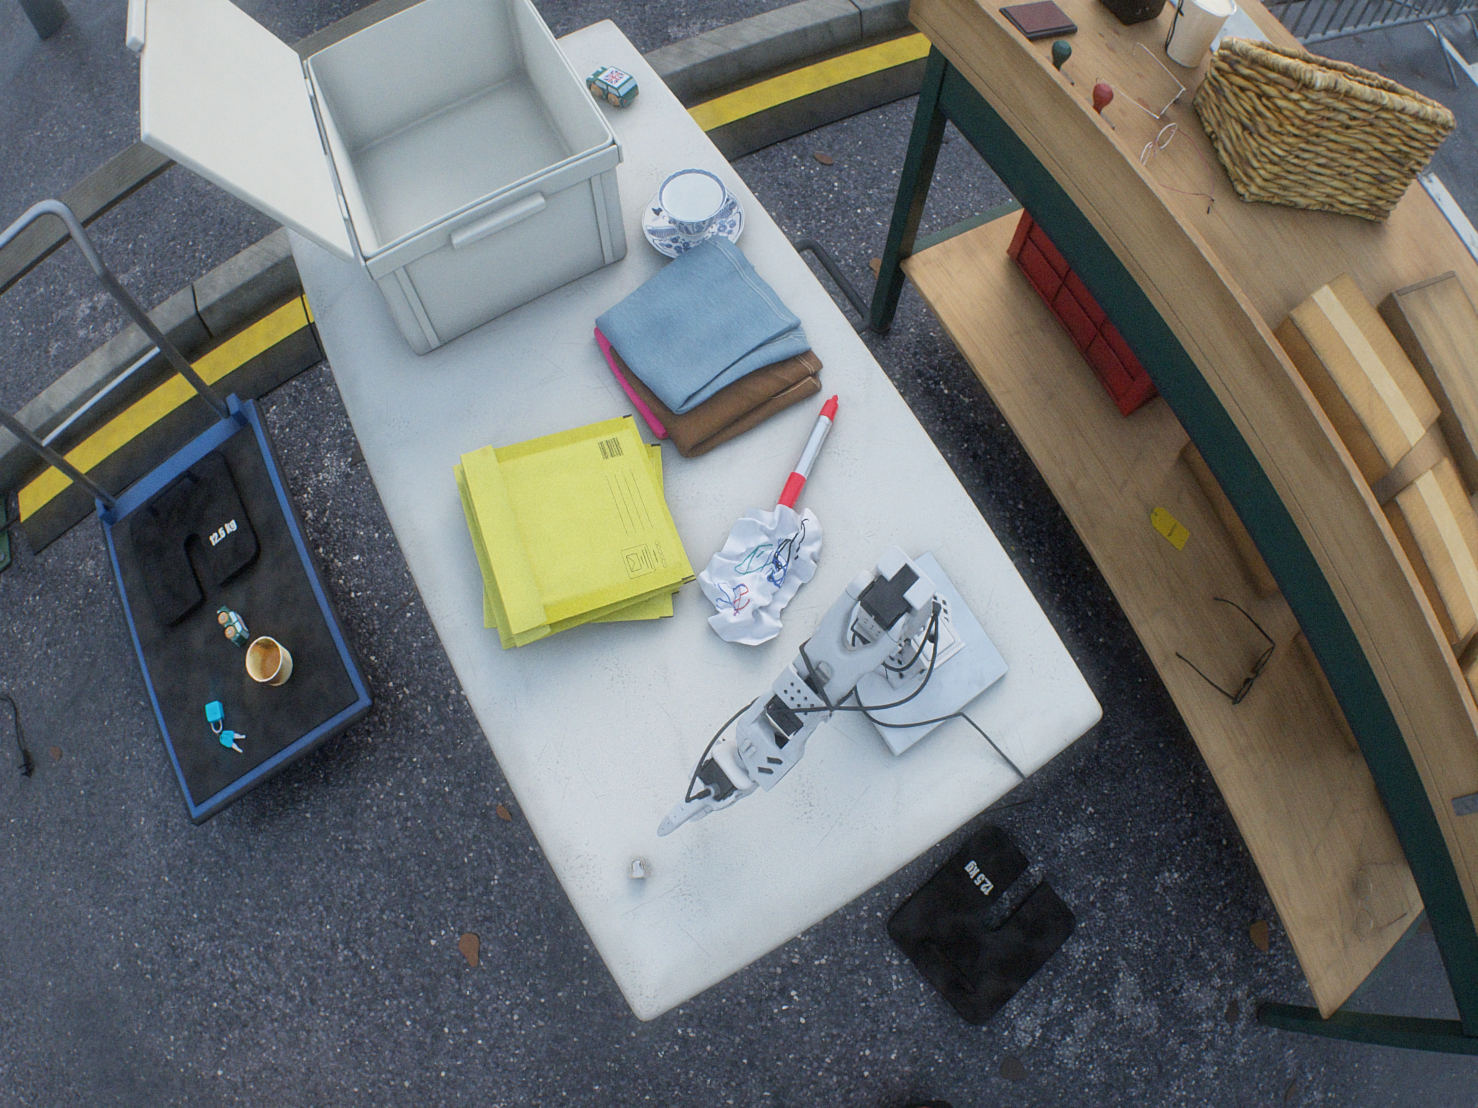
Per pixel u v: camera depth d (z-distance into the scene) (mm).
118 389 1857
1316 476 862
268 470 1688
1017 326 1652
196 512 1627
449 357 1073
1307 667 1433
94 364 1820
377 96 1119
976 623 952
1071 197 1071
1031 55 990
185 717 1513
